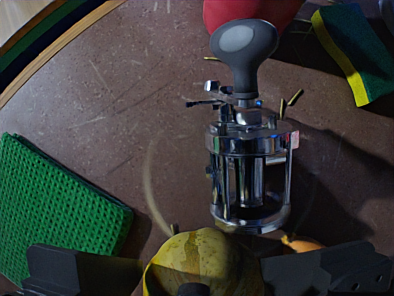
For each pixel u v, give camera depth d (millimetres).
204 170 208
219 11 175
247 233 149
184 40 221
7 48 229
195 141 210
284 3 141
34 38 257
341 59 216
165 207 202
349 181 214
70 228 183
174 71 217
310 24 232
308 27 232
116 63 215
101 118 208
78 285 78
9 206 180
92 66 213
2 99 203
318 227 207
